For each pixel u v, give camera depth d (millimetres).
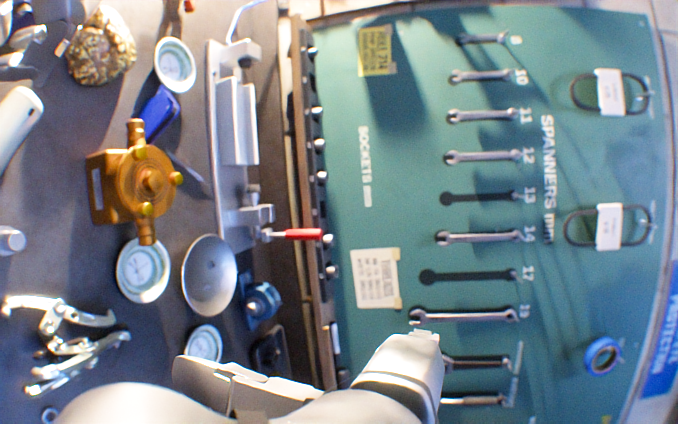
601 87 497
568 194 580
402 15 610
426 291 693
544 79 556
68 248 274
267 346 711
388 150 668
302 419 70
